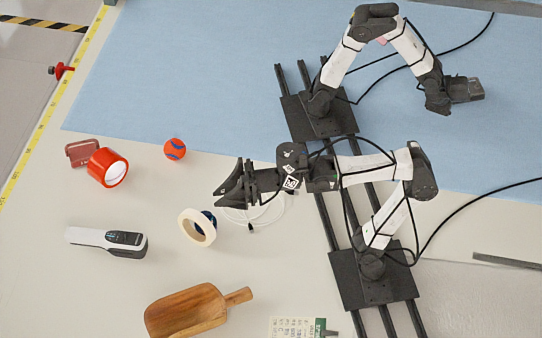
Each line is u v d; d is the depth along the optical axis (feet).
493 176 11.404
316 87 11.532
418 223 11.050
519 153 11.593
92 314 10.486
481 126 11.855
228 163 11.642
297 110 11.968
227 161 11.661
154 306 10.365
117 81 12.480
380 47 12.689
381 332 10.246
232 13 13.148
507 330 10.213
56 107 12.253
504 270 10.643
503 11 12.323
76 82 12.494
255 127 11.957
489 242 10.870
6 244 11.054
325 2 13.216
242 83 12.392
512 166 11.482
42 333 10.368
